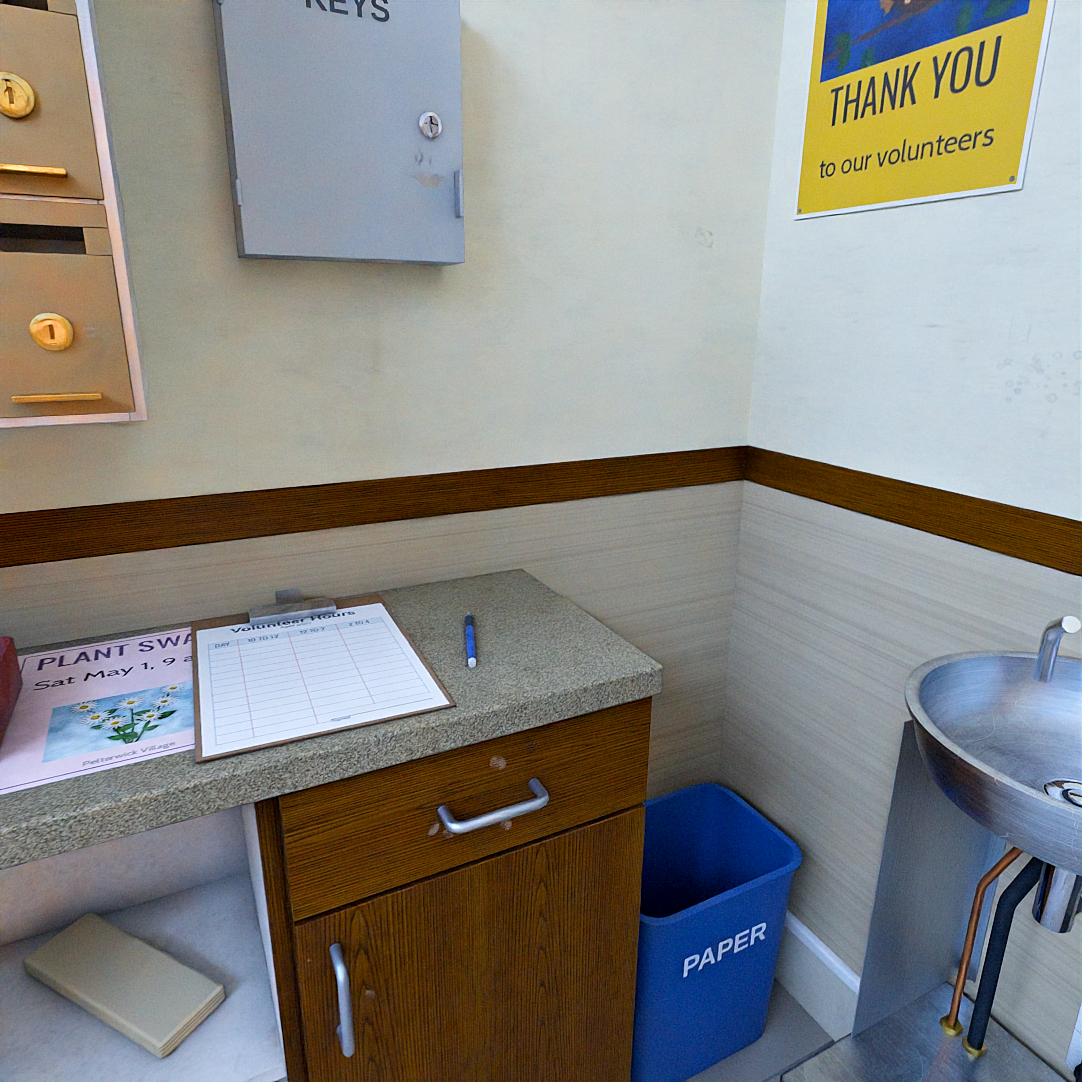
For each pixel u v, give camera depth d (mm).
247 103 748
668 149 1052
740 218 1138
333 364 917
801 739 1233
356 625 881
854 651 1111
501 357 1017
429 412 990
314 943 701
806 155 1073
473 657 793
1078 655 830
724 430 1231
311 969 707
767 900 1121
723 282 1154
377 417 960
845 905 1190
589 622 904
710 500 1257
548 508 1114
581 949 873
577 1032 908
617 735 811
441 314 963
